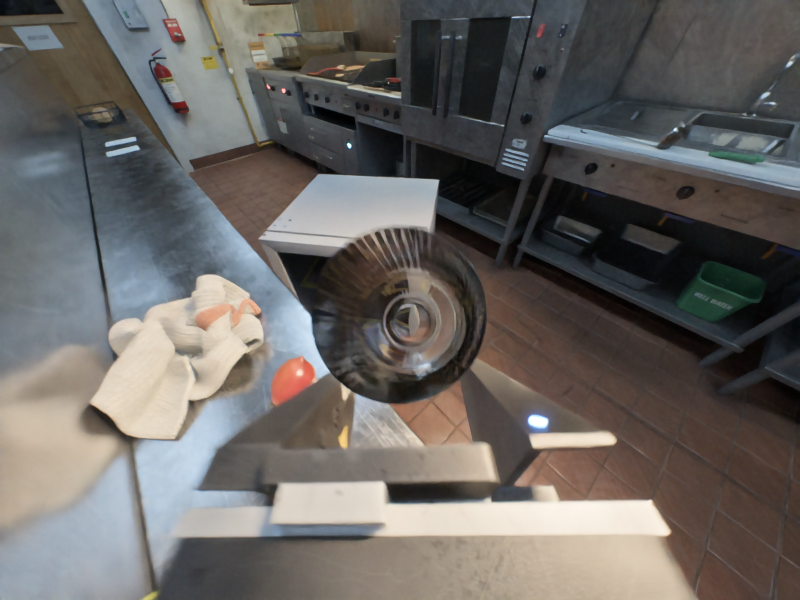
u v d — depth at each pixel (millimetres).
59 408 284
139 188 887
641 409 1206
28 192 511
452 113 1472
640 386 1278
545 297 1688
